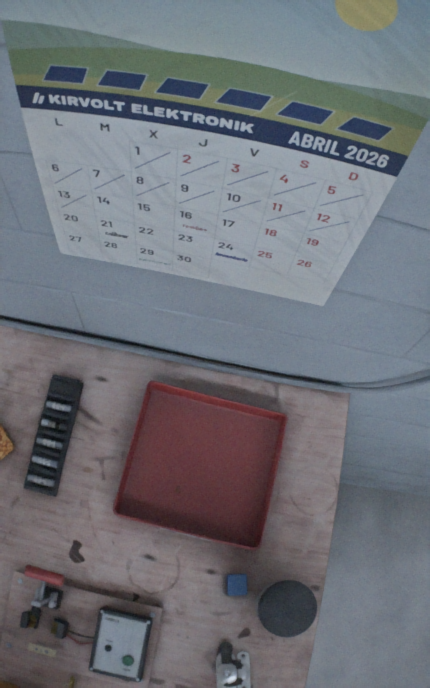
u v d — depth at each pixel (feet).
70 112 1.247
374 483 4.805
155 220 1.649
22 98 1.211
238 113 1.177
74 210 1.663
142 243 1.786
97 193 1.562
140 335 2.550
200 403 2.552
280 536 2.369
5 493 2.337
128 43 1.022
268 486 2.427
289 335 2.258
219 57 1.029
